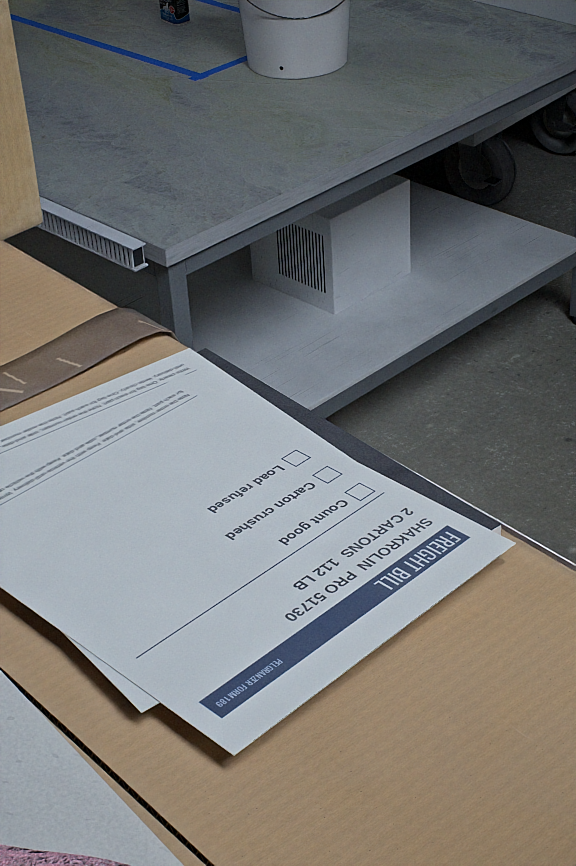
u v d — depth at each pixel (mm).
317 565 828
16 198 1218
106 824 676
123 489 898
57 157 2870
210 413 962
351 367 3094
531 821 691
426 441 3264
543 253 3463
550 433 3263
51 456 931
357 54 3245
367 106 2996
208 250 2612
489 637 795
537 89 3135
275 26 3076
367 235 3258
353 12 3475
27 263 1186
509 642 791
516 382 3441
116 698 771
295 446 926
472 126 3022
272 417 956
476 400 3388
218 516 871
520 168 4408
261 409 964
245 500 882
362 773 721
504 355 3542
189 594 814
